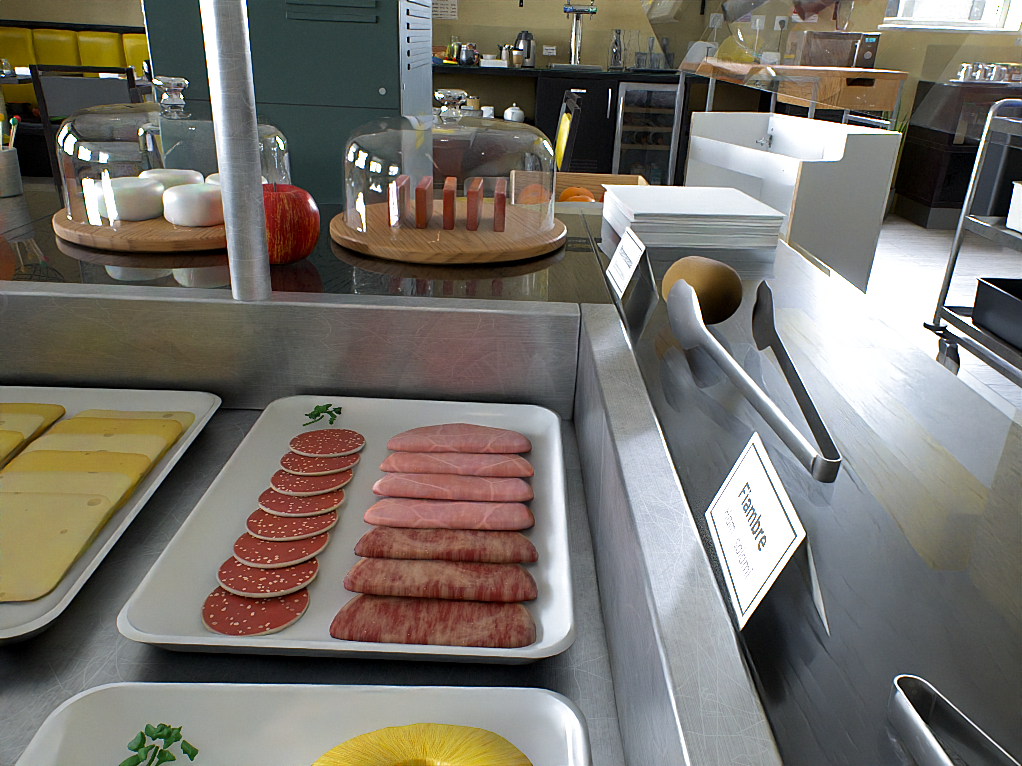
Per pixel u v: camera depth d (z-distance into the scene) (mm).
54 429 578
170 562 437
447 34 5415
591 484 509
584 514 528
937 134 5262
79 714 342
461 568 448
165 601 417
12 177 921
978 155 2701
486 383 640
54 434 567
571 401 646
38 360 632
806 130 3589
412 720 351
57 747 329
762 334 560
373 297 633
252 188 584
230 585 426
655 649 288
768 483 318
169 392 628
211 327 621
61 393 625
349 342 626
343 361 632
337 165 1157
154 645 383
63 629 411
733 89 5557
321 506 499
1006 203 2798
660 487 382
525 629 406
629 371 514
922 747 236
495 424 624
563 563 447
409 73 1204
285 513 489
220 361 632
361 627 403
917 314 3661
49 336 624
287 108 1126
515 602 428
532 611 427
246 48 552
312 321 619
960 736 244
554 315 617
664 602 304
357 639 398
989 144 2815
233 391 642
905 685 260
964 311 2905
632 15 5371
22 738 349
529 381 639
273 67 1105
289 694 353
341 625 404
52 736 330
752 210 856
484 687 358
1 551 447
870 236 3294
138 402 626
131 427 584
